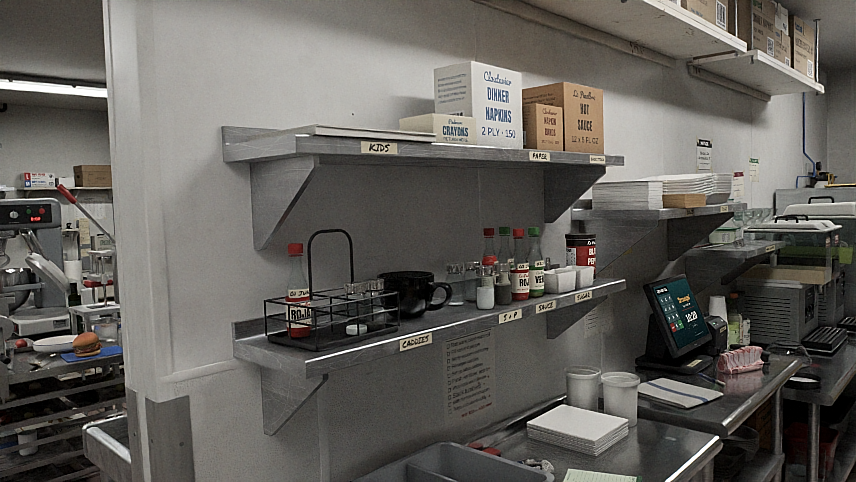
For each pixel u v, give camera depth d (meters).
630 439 1.663
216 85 1.101
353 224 1.340
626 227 1.925
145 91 1.007
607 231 1.971
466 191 1.615
